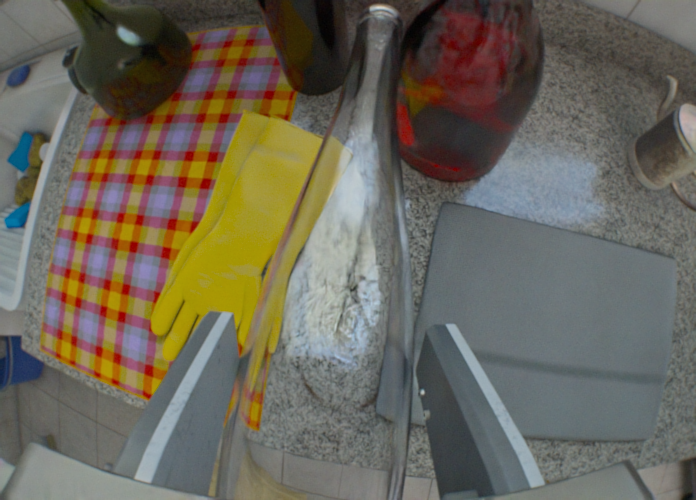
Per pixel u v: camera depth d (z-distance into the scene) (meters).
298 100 0.377
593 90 0.352
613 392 0.285
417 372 0.101
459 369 0.076
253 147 0.364
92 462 1.159
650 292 0.297
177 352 0.325
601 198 0.328
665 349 0.284
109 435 1.179
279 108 0.376
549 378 0.296
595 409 0.283
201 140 0.378
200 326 0.083
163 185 0.372
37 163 0.671
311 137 0.347
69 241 0.374
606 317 0.300
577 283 0.310
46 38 0.433
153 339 0.341
